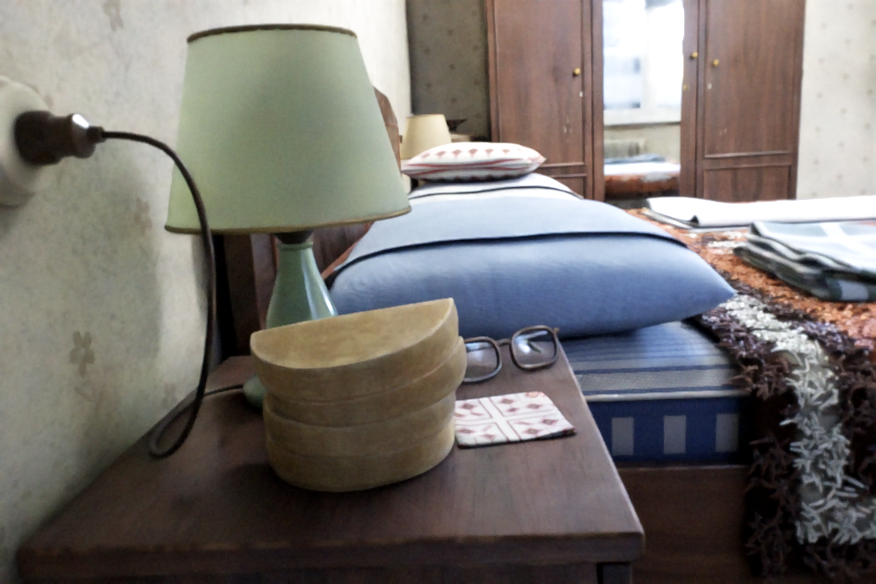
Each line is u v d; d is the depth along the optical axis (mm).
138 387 628
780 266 1226
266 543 412
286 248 626
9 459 453
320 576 418
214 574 421
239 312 808
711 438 862
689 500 856
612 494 443
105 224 585
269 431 483
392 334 437
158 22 705
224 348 845
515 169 1847
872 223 1800
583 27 3234
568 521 416
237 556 413
